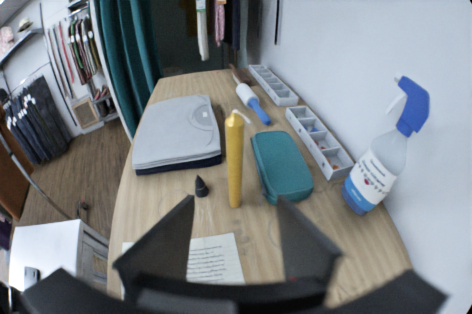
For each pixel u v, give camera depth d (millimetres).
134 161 326
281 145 379
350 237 248
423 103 121
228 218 291
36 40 701
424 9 77
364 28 245
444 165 129
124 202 302
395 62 202
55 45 934
